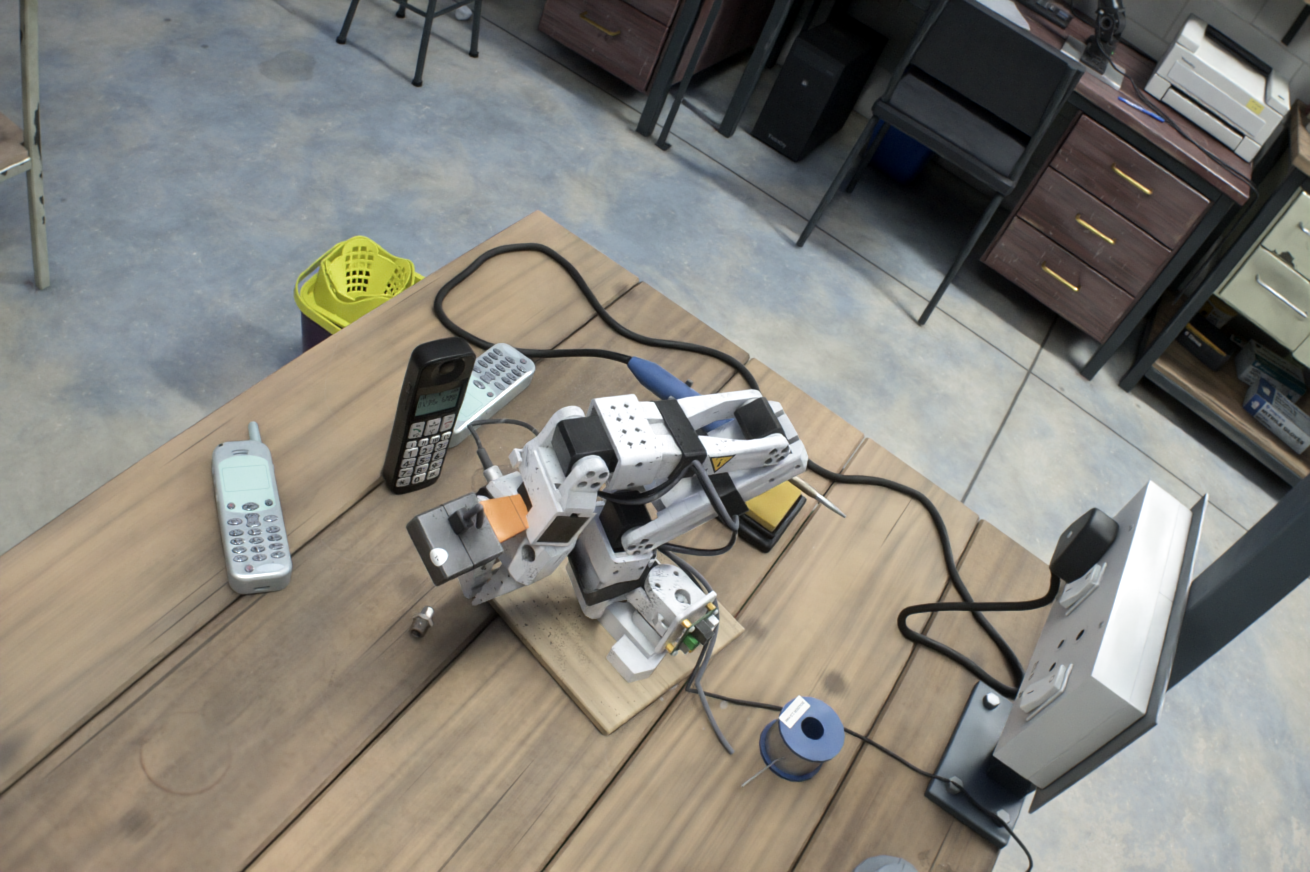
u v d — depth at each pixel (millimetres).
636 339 1089
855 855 778
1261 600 640
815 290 2811
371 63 2865
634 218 2758
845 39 3125
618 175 2871
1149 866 1897
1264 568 628
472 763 732
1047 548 2428
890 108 2619
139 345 1948
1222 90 2593
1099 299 2831
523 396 989
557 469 671
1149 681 640
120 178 2234
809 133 3161
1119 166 2613
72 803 612
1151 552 729
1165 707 2204
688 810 762
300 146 2514
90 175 2209
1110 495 2654
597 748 773
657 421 684
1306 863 2022
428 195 2544
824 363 2610
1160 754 2105
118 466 1758
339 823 670
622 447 648
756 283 2741
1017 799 849
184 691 692
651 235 2731
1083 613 730
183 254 2145
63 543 730
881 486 1070
